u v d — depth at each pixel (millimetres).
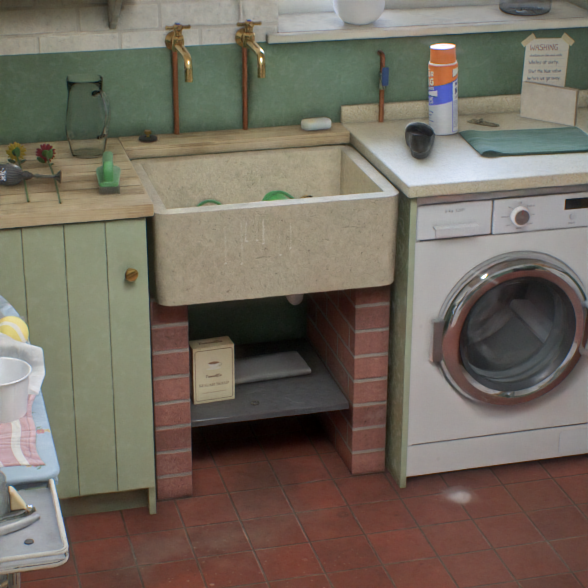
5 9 3902
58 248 3577
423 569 3712
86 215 3548
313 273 3789
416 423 4058
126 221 3597
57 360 3688
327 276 3804
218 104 4158
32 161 3894
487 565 3731
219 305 4395
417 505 4005
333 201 3725
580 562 3747
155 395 3893
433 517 3947
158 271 3690
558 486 4107
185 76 3876
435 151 4007
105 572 3689
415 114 4312
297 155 4122
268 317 4454
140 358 3746
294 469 4186
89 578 3663
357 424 4094
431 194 3751
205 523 3910
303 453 4275
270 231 3711
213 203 4107
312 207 3716
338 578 3671
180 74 4096
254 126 4211
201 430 4404
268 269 3751
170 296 3709
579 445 4237
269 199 4066
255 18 4092
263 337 4475
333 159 4155
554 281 3954
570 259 3991
